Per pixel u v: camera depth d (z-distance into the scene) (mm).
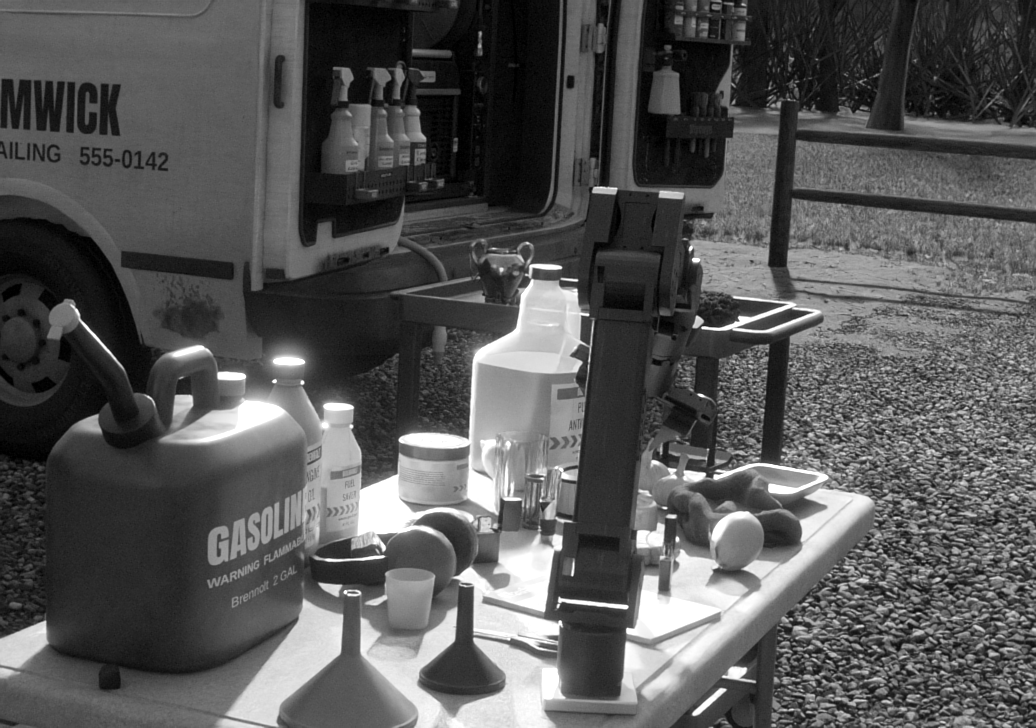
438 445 2394
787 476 2570
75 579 1711
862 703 3944
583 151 6772
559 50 6696
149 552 1681
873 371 8326
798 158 25954
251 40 5213
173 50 5317
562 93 6719
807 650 4303
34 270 5616
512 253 3462
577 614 1673
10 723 1728
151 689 1661
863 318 10069
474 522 2127
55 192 5543
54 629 1733
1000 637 4453
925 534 5429
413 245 5505
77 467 1695
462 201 6532
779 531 2287
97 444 1703
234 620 1742
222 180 5295
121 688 1659
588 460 1694
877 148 32071
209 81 5275
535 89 6753
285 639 1826
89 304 5539
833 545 2323
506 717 1644
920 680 4108
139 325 5513
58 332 1571
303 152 4498
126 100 5400
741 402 7383
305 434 2038
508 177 6996
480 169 6702
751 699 3701
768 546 2265
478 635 1872
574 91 6718
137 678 1687
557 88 6718
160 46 5332
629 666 1799
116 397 1673
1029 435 7039
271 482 1787
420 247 5505
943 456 6582
